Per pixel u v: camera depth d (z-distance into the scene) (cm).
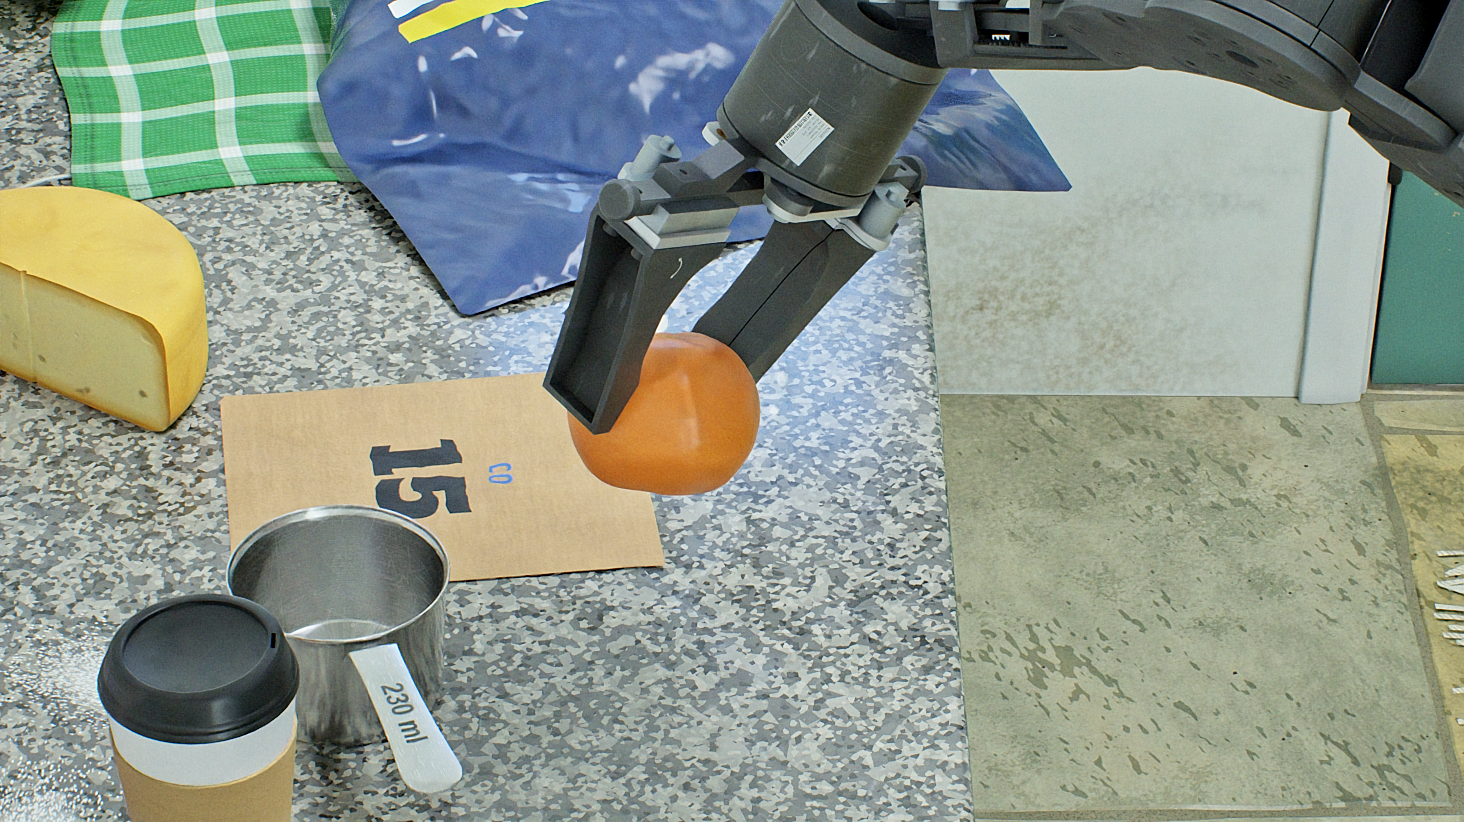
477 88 169.8
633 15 171.7
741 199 124.0
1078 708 282.4
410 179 165.9
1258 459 308.9
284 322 159.5
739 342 131.5
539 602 144.4
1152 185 305.0
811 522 149.1
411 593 141.2
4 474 150.1
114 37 178.6
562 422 153.8
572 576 145.8
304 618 142.2
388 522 140.2
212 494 149.4
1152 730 280.5
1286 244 308.4
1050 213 306.2
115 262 152.9
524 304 161.0
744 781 136.3
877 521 149.2
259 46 178.2
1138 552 298.2
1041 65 115.6
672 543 147.7
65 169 169.0
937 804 135.5
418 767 128.6
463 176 165.7
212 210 166.5
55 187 157.7
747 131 123.2
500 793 135.3
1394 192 306.3
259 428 152.9
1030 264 308.9
